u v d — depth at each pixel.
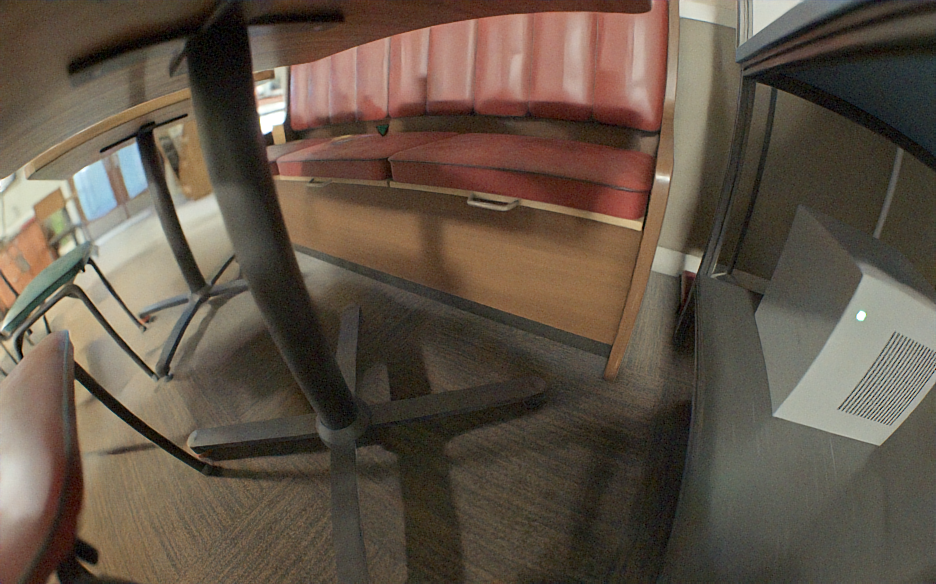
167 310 0.992
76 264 0.414
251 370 0.753
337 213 0.938
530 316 0.764
